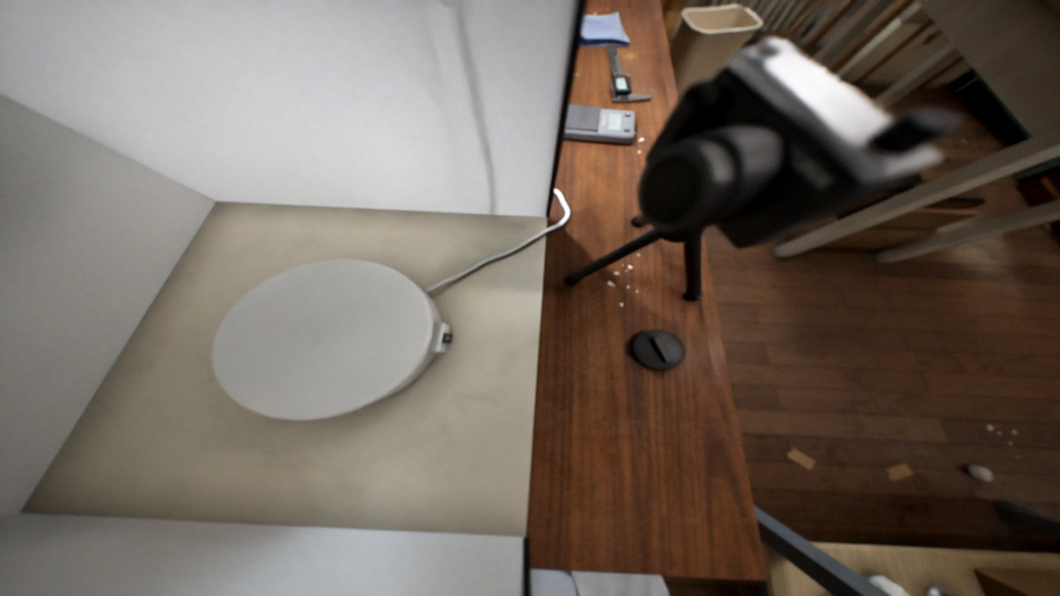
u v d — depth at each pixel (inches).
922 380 39.40
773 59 4.68
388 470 9.21
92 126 8.81
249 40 6.08
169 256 11.63
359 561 7.29
